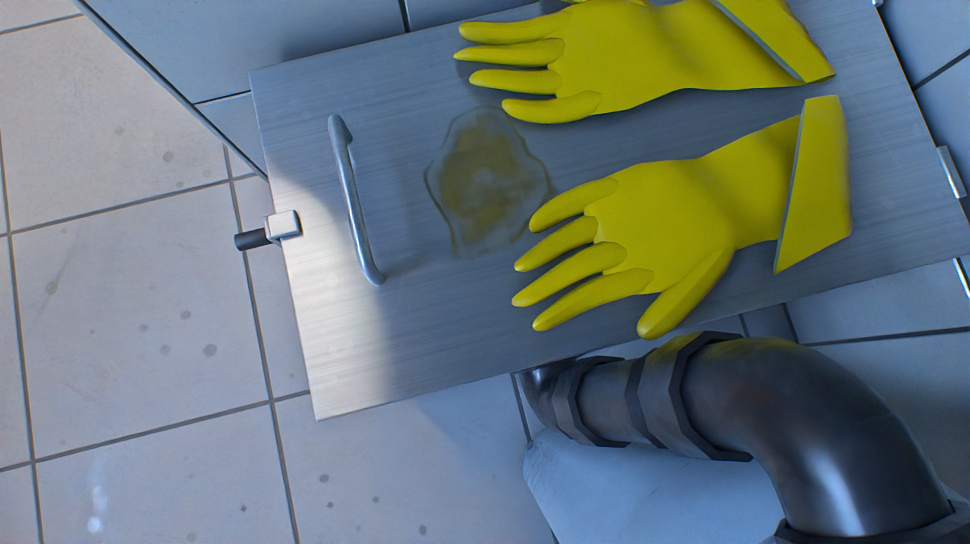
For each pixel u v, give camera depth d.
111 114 0.735
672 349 0.253
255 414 0.663
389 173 0.392
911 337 0.497
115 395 0.669
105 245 0.703
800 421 0.186
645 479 0.418
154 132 0.730
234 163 0.721
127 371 0.674
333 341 0.371
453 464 0.650
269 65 0.438
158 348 0.679
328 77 0.406
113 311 0.688
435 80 0.404
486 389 0.665
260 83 0.405
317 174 0.392
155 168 0.721
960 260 0.432
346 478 0.649
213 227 0.705
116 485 0.651
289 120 0.400
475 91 0.402
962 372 0.453
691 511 0.349
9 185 0.719
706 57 0.392
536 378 0.416
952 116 0.408
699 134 0.394
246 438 0.659
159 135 0.729
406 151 0.395
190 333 0.682
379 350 0.370
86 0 0.336
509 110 0.386
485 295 0.375
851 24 0.408
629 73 0.384
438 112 0.400
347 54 0.409
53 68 0.748
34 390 0.672
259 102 0.403
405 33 0.443
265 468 0.652
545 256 0.360
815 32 0.407
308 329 0.373
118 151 0.725
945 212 0.382
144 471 0.653
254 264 0.696
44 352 0.680
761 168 0.376
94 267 0.698
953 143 0.412
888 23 0.441
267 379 0.672
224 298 0.689
